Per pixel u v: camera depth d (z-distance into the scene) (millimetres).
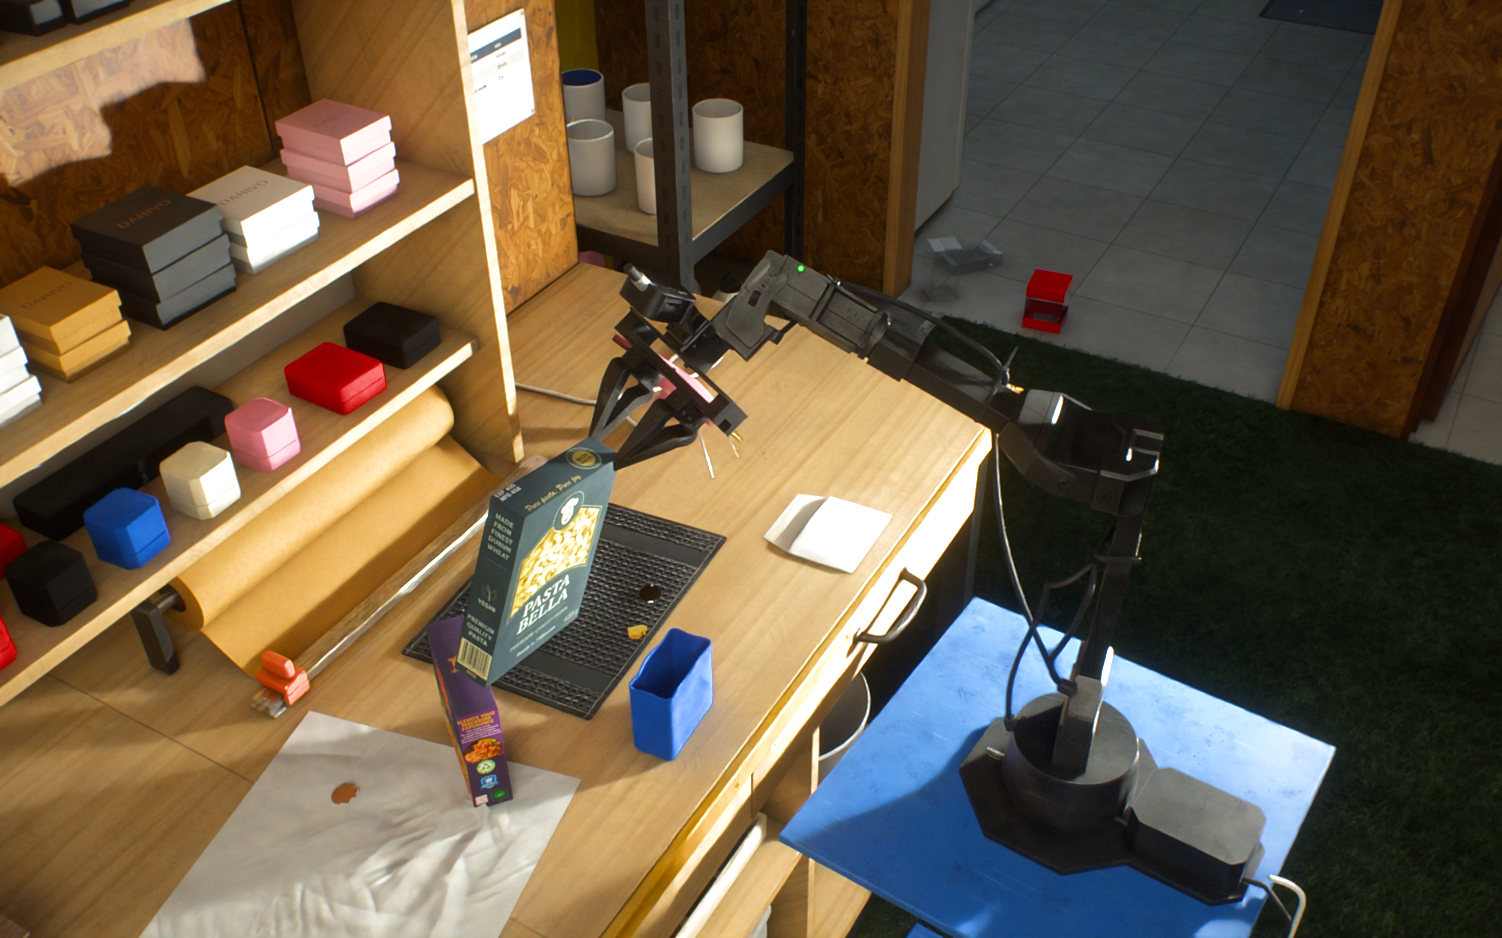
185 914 1235
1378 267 3090
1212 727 1525
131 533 1308
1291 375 3325
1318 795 2454
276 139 1561
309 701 1437
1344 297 3166
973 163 4481
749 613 1534
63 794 1344
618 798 1333
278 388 1571
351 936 1215
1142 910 1342
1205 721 1531
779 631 1511
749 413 1836
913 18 3332
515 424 1725
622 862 1275
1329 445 3262
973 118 4760
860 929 2246
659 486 1714
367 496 1625
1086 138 4623
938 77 3844
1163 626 2791
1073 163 4474
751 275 1182
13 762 1376
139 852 1289
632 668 1469
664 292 1110
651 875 1264
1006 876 1374
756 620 1525
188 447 1398
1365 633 2769
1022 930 1326
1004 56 5201
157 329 1274
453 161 1518
